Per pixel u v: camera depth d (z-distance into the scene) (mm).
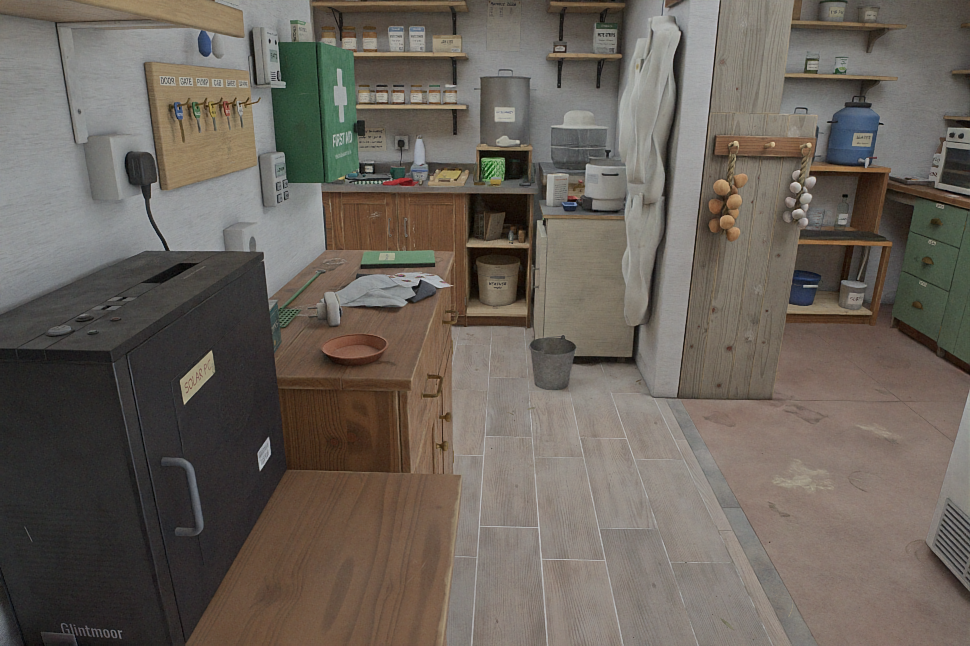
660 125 2697
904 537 2062
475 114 4181
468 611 1768
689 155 2681
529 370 3350
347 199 3713
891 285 4465
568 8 3764
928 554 1980
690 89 2596
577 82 4097
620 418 2855
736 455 2558
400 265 1822
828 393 3103
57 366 587
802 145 2611
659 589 1851
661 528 2120
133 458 619
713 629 1705
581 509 2219
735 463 2502
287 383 1117
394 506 1001
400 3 3684
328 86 1559
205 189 1200
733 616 1749
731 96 2599
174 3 681
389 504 1006
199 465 757
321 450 1176
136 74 958
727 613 1760
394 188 3657
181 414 712
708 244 2802
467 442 2648
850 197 4276
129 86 940
